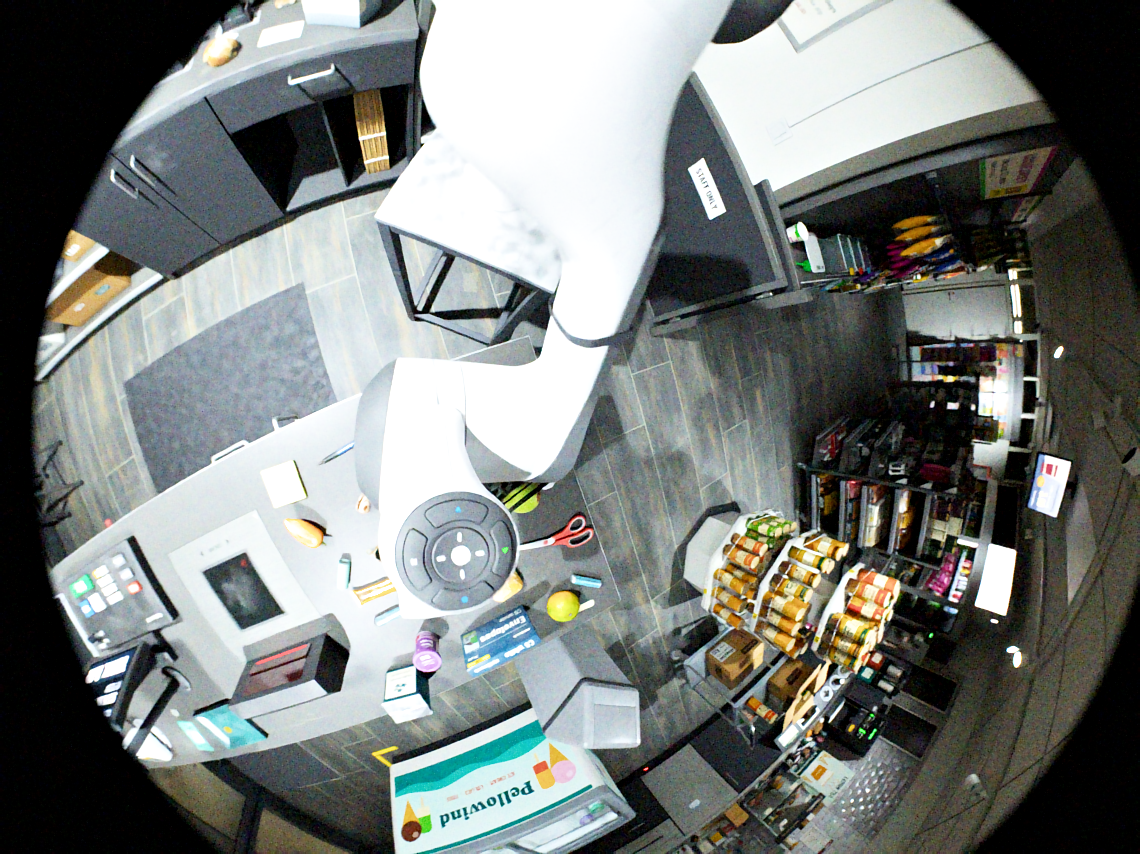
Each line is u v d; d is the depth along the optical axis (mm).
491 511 170
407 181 496
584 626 1820
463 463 178
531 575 719
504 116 75
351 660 536
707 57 753
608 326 189
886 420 3053
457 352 1424
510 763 1308
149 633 257
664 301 1581
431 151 502
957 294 3439
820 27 394
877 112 470
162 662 264
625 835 1715
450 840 830
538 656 1490
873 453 2039
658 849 1516
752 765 2065
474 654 586
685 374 2025
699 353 2063
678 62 72
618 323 190
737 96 786
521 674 1489
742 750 2260
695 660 2157
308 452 488
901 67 317
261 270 937
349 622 536
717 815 1689
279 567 464
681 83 85
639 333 1844
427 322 1344
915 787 1245
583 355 203
